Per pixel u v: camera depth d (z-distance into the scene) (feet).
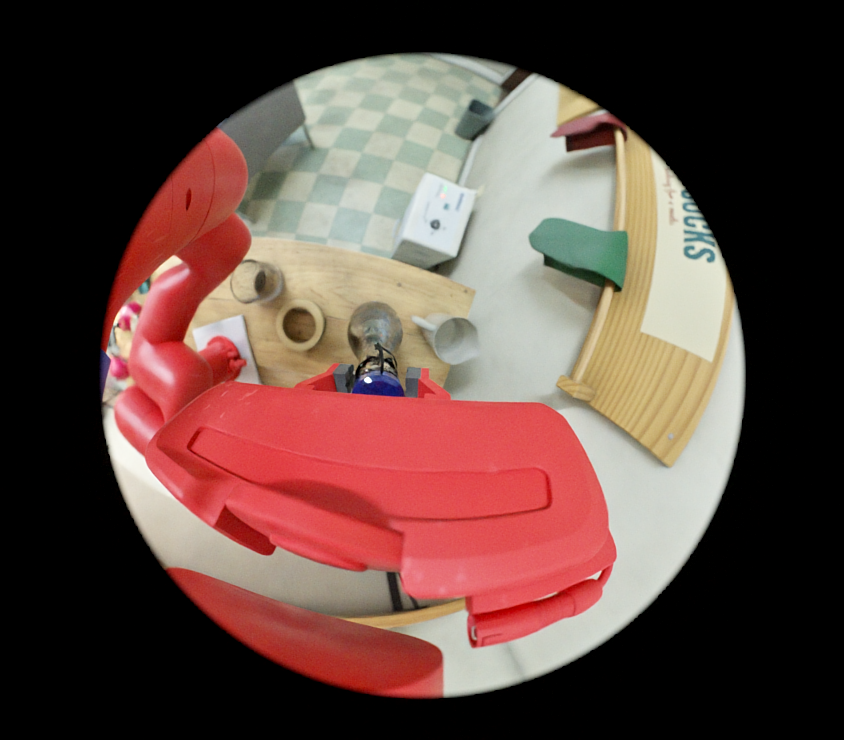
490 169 1.918
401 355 1.501
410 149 2.489
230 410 0.205
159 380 0.301
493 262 1.777
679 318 0.313
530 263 1.275
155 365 0.289
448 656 0.397
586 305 0.828
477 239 2.156
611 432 0.623
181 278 0.323
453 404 0.266
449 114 2.012
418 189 1.902
